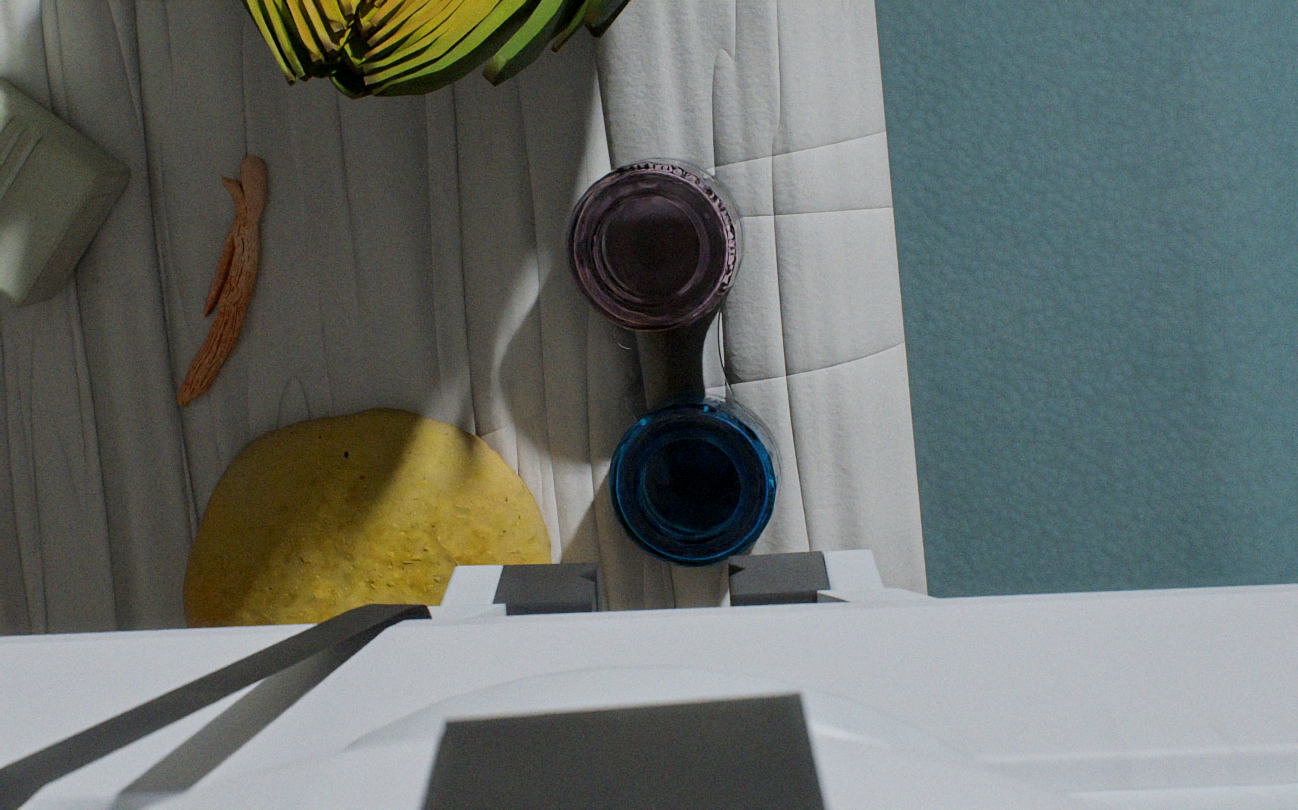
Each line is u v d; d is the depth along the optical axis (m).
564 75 0.379
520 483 0.387
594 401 0.387
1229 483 0.377
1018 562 0.384
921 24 0.371
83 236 0.388
